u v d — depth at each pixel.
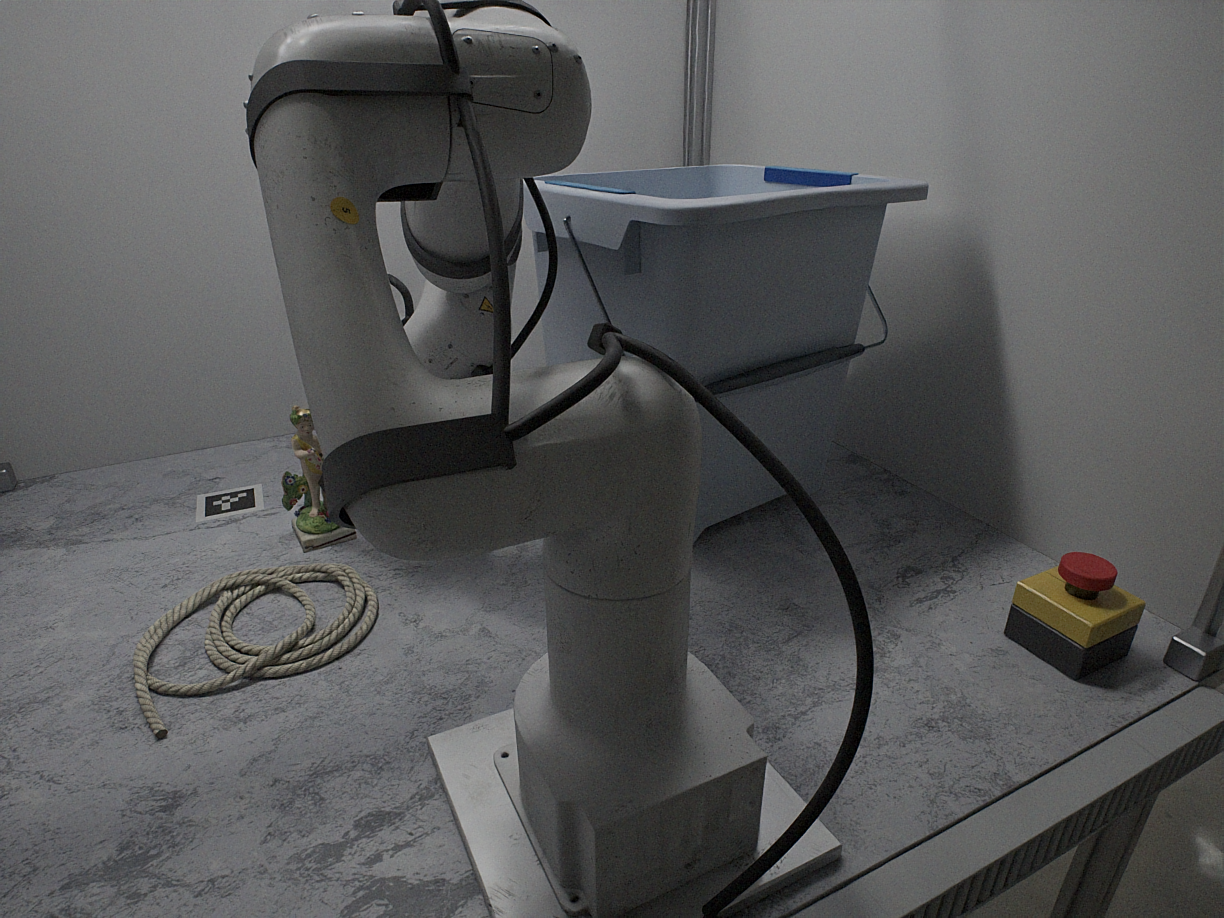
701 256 0.611
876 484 0.895
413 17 0.375
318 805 0.487
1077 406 0.694
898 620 0.662
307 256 0.319
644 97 1.075
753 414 0.741
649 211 0.571
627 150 1.094
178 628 0.651
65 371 0.884
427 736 0.541
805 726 0.550
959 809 0.484
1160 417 0.630
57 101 0.787
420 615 0.669
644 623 0.385
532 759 0.414
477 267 0.535
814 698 0.576
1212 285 0.576
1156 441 0.637
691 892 0.421
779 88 0.962
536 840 0.445
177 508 0.844
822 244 0.696
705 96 1.085
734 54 1.027
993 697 0.575
